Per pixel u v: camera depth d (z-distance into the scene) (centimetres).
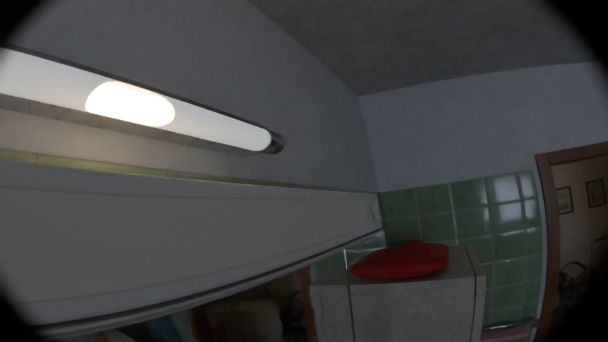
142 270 9.4
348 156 96.2
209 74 42.6
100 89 17.7
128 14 28.3
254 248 15.9
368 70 107.3
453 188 109.8
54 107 17.7
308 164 66.9
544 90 92.7
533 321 73.2
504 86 102.8
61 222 7.2
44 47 18.2
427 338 38.7
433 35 79.1
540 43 73.1
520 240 91.8
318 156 73.3
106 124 23.9
